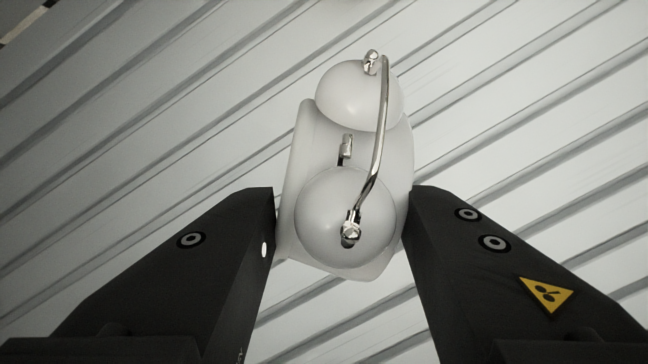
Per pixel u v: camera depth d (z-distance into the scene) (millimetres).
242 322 82
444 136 230
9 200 272
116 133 260
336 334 260
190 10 236
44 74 267
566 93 230
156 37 241
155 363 50
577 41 214
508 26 217
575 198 227
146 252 266
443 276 77
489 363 54
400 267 246
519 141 226
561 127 222
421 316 250
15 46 253
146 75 246
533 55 218
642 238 226
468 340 63
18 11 240
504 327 62
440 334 80
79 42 255
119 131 259
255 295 95
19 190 270
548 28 214
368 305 253
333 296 255
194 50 240
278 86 249
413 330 252
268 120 241
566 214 233
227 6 233
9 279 283
